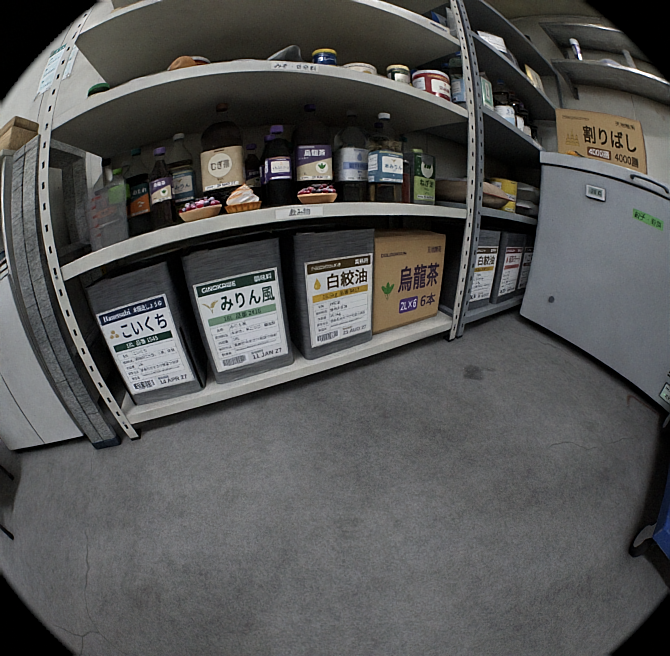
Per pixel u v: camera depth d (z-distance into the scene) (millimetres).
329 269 637
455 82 563
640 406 493
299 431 620
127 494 391
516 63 527
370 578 309
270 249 548
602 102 415
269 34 371
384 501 449
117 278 401
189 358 566
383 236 706
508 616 181
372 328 831
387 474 506
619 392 590
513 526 346
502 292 1075
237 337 606
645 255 419
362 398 721
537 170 1139
